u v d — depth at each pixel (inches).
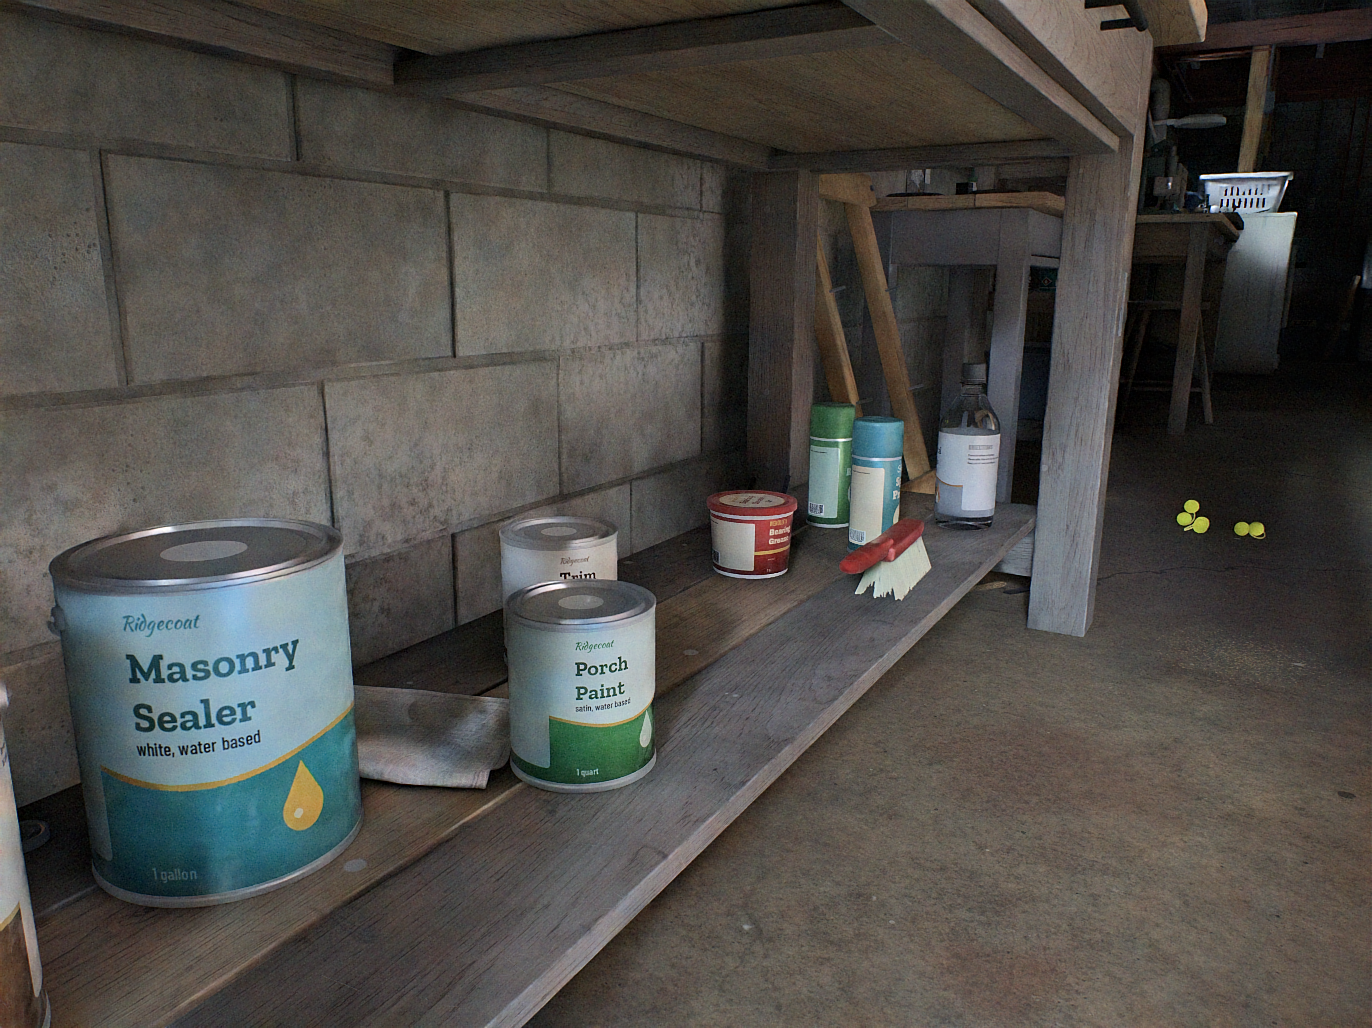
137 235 33.58
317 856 23.74
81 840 24.97
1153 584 71.19
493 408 50.09
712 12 29.72
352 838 24.95
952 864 36.76
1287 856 37.40
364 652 44.61
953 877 35.96
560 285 53.54
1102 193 55.20
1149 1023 28.91
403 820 25.98
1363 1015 29.28
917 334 107.94
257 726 22.06
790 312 65.75
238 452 37.84
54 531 32.37
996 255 81.52
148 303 34.19
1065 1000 29.82
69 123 31.32
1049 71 37.76
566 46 32.75
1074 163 55.61
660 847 24.81
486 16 30.32
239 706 21.76
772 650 38.12
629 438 61.16
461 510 48.94
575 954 21.19
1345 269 295.79
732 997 29.86
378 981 20.02
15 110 29.96
